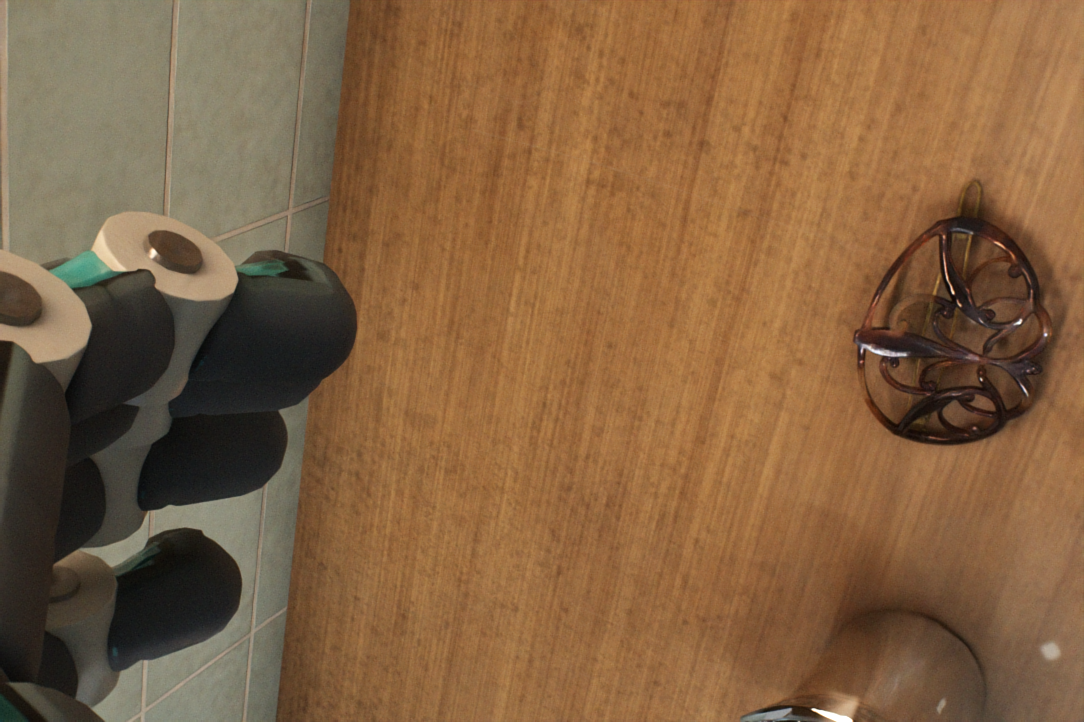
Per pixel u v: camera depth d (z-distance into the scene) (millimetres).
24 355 66
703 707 537
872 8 418
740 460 493
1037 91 403
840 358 461
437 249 528
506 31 482
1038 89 403
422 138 514
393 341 553
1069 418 430
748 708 527
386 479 580
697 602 522
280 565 617
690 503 509
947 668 454
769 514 494
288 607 636
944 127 420
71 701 51
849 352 459
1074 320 420
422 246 531
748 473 493
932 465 458
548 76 480
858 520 478
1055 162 407
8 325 68
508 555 561
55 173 415
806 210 450
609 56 466
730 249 468
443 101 505
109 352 74
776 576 501
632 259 488
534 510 546
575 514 537
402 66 508
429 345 545
